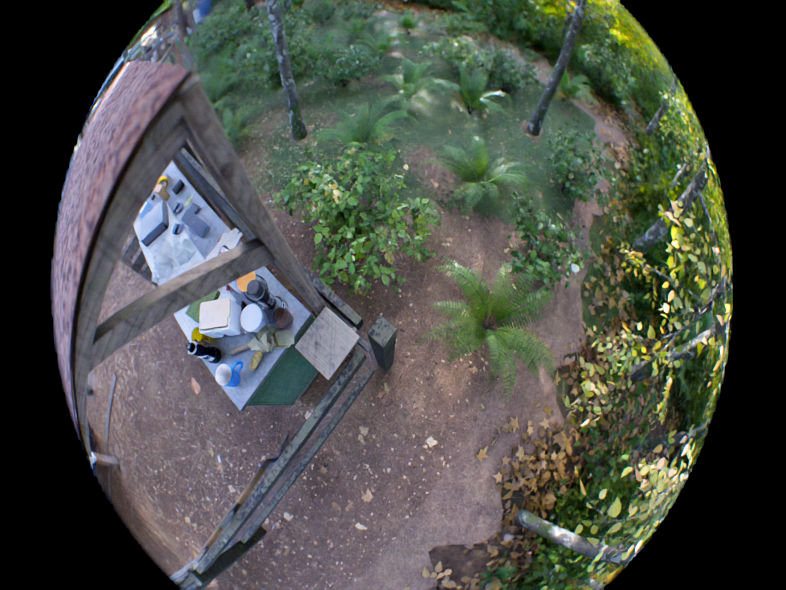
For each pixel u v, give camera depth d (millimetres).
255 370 1118
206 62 3857
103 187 182
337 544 1512
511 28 3862
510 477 1690
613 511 596
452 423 1835
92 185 194
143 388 1807
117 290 2133
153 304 381
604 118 3232
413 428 1822
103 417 1597
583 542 823
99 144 228
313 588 1343
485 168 2368
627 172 2799
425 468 1727
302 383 1697
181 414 1772
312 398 1884
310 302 932
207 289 503
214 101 2996
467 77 2677
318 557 1461
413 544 1524
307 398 1883
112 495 1142
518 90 3209
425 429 1822
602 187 2649
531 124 2782
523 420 1828
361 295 2153
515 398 1885
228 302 1097
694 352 1147
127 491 1333
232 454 1704
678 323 823
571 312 2117
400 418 1849
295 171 2585
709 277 755
